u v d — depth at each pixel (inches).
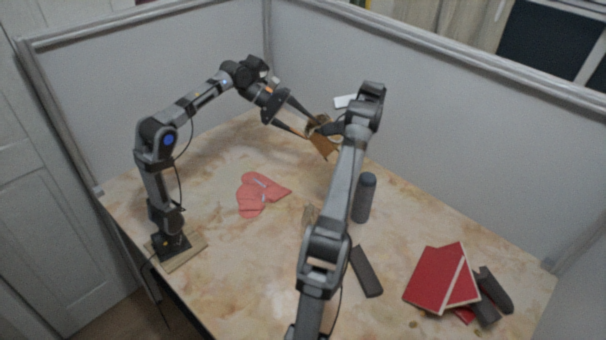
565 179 38.93
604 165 35.68
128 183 52.20
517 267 44.85
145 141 36.08
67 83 42.01
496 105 40.30
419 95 46.54
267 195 51.23
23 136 44.88
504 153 42.33
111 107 47.36
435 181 51.44
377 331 38.30
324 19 51.30
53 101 41.00
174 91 53.23
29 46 36.56
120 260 66.71
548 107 36.72
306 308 26.97
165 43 48.50
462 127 44.49
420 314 39.81
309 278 26.05
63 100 42.60
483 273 38.43
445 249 42.39
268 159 57.35
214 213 48.92
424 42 41.40
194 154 57.42
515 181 43.04
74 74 42.09
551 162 39.10
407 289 40.91
